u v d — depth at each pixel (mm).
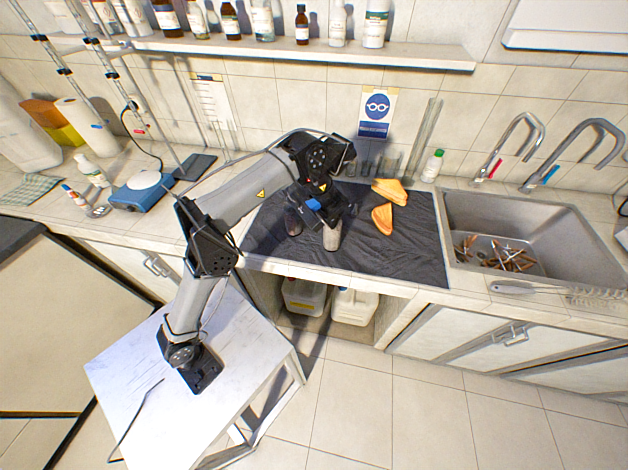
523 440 1099
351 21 687
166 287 1156
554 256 900
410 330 918
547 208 891
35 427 900
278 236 767
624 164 827
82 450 1066
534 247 1003
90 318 1036
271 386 1233
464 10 624
